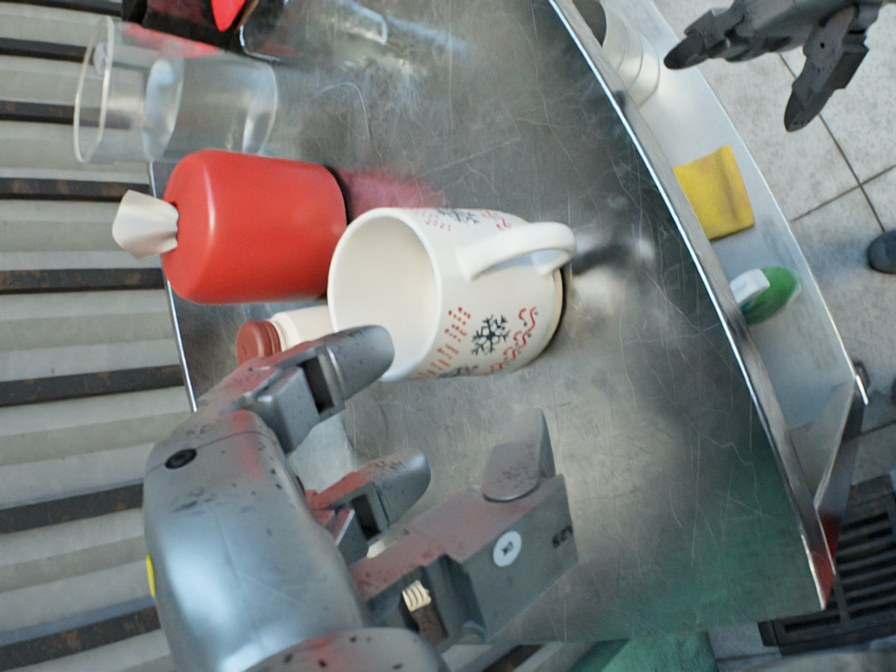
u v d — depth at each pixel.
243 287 0.400
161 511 0.101
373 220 0.282
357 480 0.208
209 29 0.561
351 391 0.197
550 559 0.127
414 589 0.398
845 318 0.823
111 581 0.461
